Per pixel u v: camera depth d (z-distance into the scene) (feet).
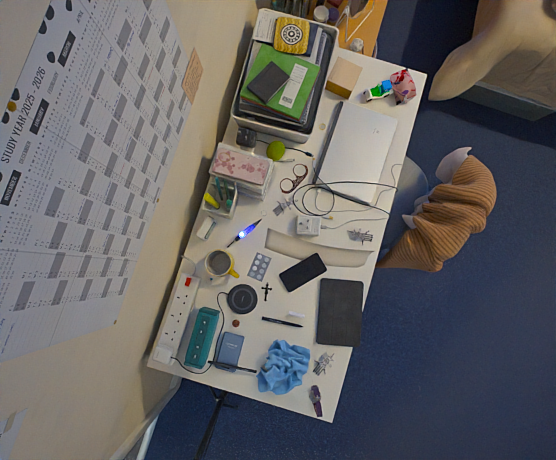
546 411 5.598
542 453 5.528
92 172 1.547
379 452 5.447
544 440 5.550
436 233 3.226
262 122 3.402
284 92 3.004
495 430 5.540
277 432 5.427
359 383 5.546
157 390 4.217
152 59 1.761
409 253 3.453
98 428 2.607
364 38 3.903
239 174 2.940
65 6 1.126
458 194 3.266
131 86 1.647
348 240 3.322
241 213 3.315
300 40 3.022
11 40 0.981
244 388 3.149
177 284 3.114
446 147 6.007
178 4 1.860
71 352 1.856
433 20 6.249
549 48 4.210
